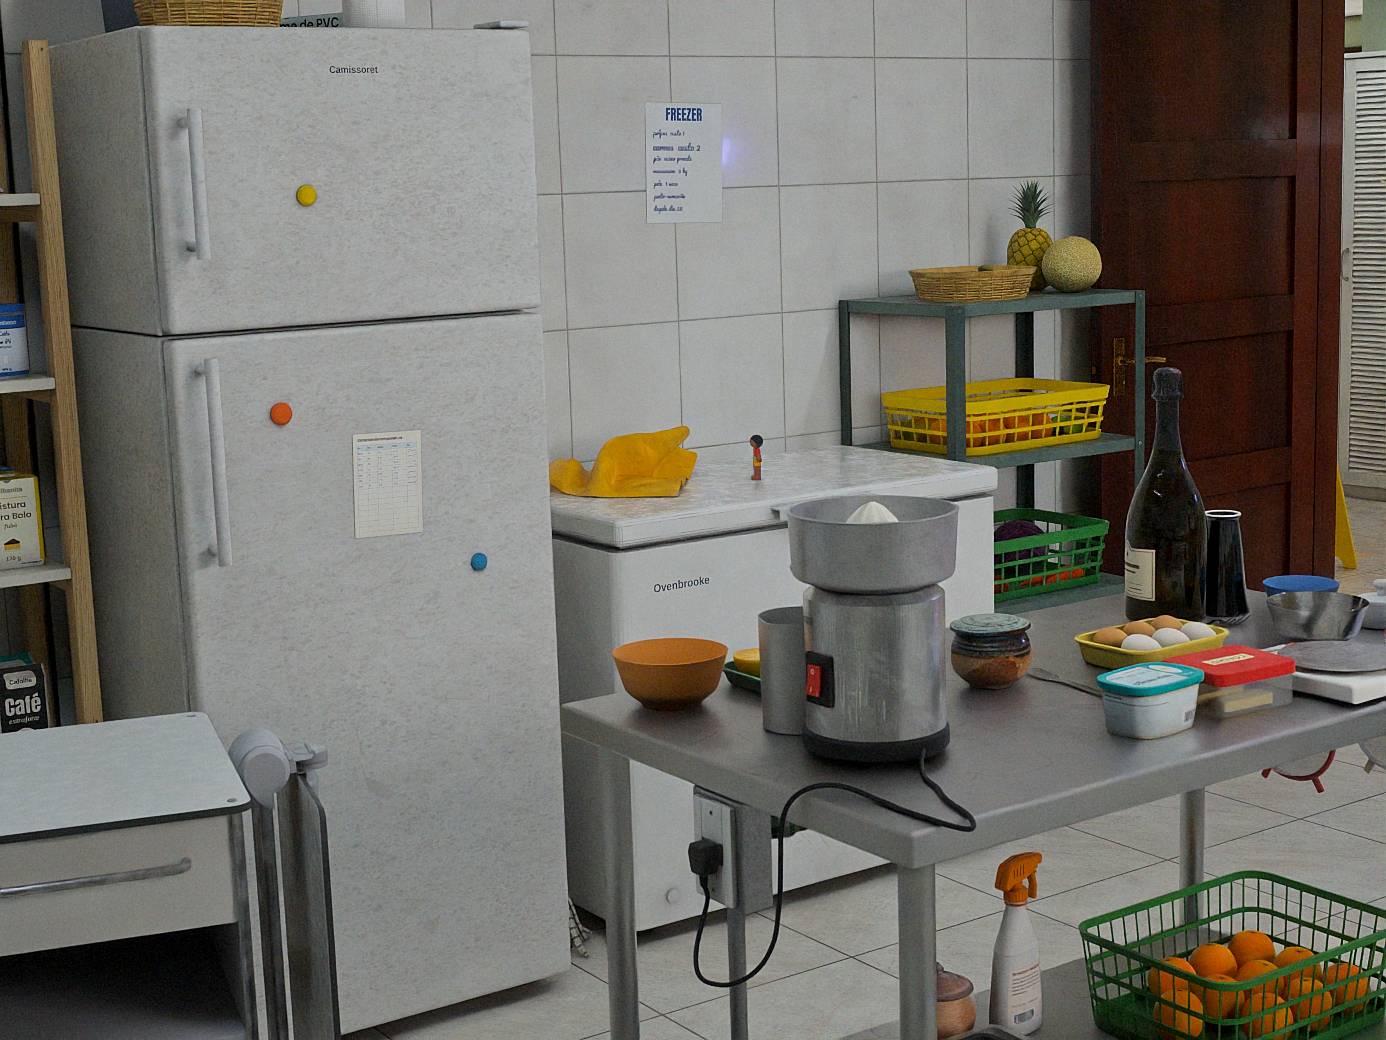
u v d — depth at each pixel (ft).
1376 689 8.310
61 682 13.168
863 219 16.430
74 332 12.195
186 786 7.527
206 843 7.331
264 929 8.110
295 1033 8.750
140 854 7.256
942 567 7.555
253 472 11.214
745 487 14.151
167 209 10.763
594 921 14.052
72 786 7.571
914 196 16.701
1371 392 29.754
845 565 7.464
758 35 15.636
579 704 8.719
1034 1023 9.726
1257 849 15.056
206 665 11.194
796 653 8.049
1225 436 18.527
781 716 8.119
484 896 12.387
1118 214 17.283
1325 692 8.334
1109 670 9.000
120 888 7.249
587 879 13.806
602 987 12.898
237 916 7.409
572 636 13.572
